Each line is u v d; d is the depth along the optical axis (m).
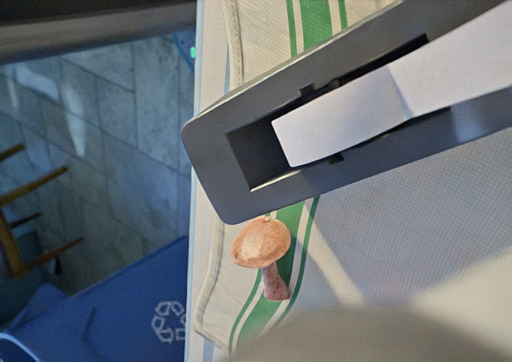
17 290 3.041
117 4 0.778
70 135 2.126
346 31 0.158
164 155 1.740
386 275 0.241
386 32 0.152
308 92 0.176
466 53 0.125
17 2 0.660
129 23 0.809
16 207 2.992
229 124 0.189
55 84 2.006
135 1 0.803
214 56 0.250
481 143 0.183
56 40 0.719
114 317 1.414
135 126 1.776
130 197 2.038
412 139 0.162
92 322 1.388
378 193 0.222
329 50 0.163
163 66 1.526
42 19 0.691
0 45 0.661
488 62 0.122
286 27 0.214
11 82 2.254
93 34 0.764
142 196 1.971
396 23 0.150
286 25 0.214
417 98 0.145
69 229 2.619
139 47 1.559
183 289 1.560
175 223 1.903
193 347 0.421
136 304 1.467
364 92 0.147
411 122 0.167
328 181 0.182
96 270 2.640
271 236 0.259
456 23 0.140
